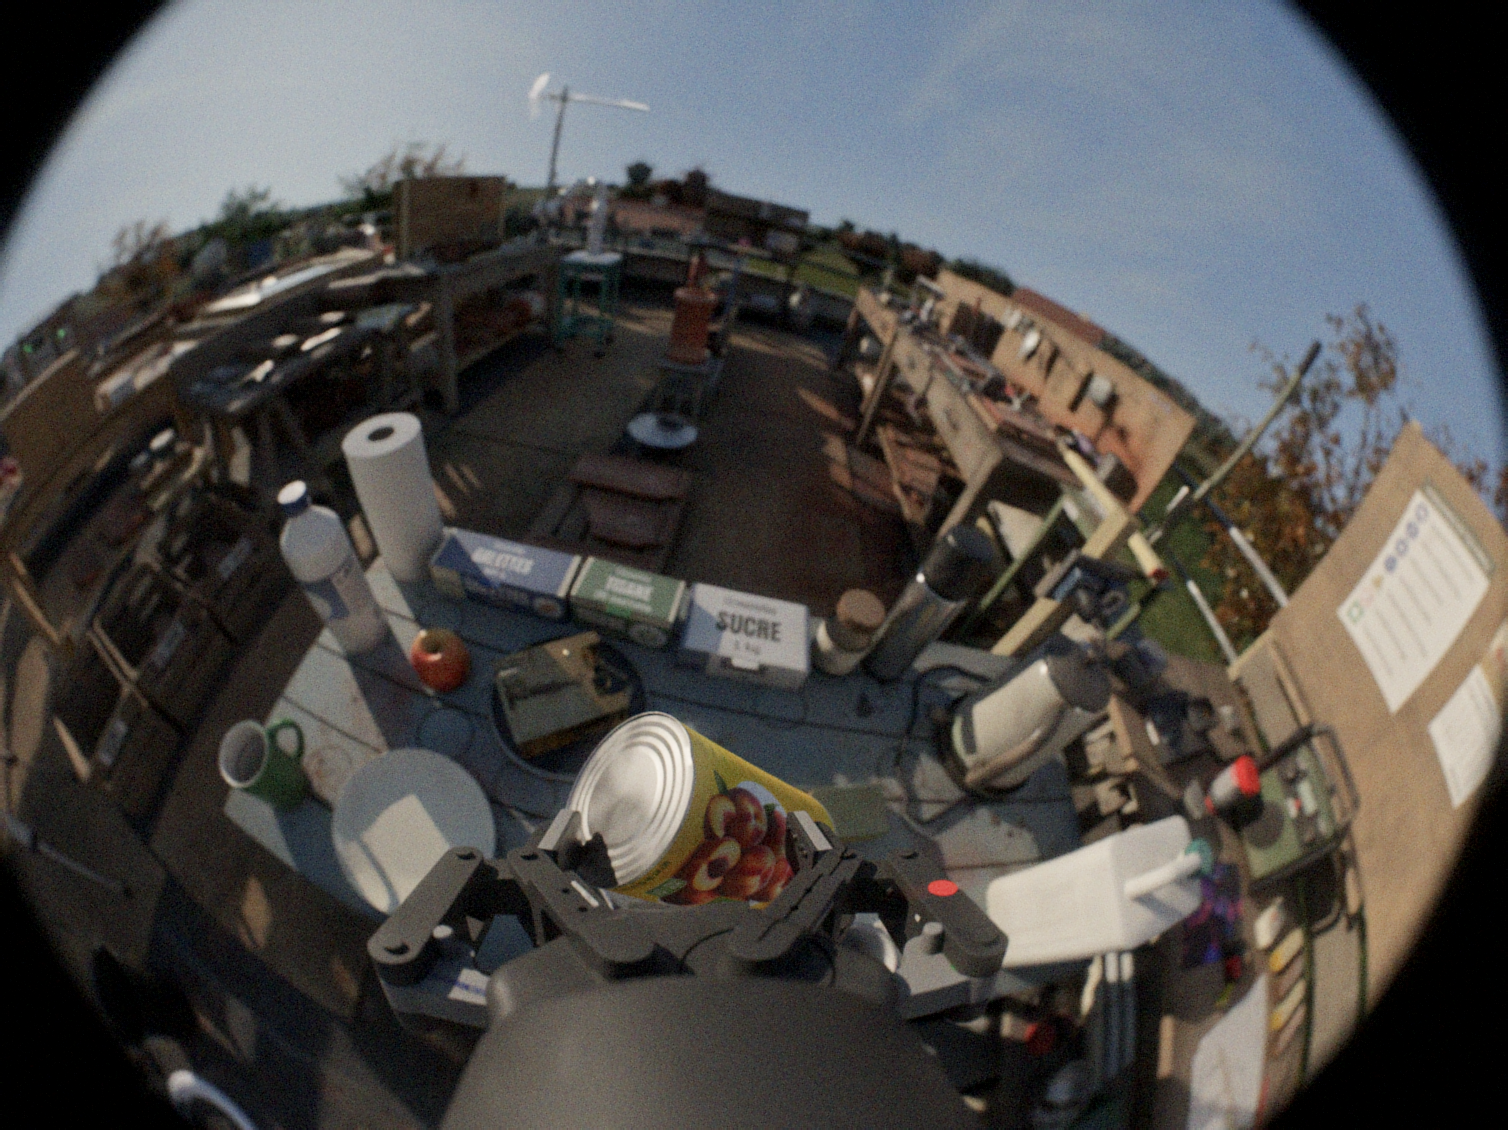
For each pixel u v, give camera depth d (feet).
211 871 1.445
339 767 1.191
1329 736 0.771
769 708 1.881
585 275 14.674
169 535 2.782
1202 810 1.186
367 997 1.504
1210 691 2.033
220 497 4.457
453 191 6.857
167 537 2.748
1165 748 1.513
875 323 9.533
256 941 1.280
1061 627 5.094
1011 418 4.408
